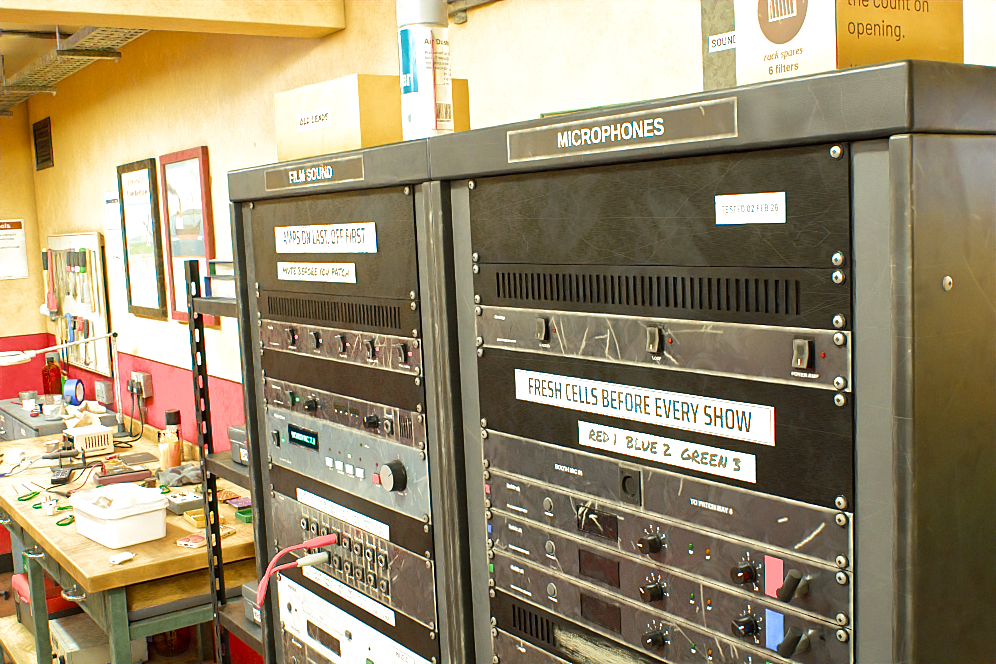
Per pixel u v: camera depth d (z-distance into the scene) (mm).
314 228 1458
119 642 2563
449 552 1235
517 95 2039
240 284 1676
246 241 1669
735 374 865
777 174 809
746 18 905
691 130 860
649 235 929
